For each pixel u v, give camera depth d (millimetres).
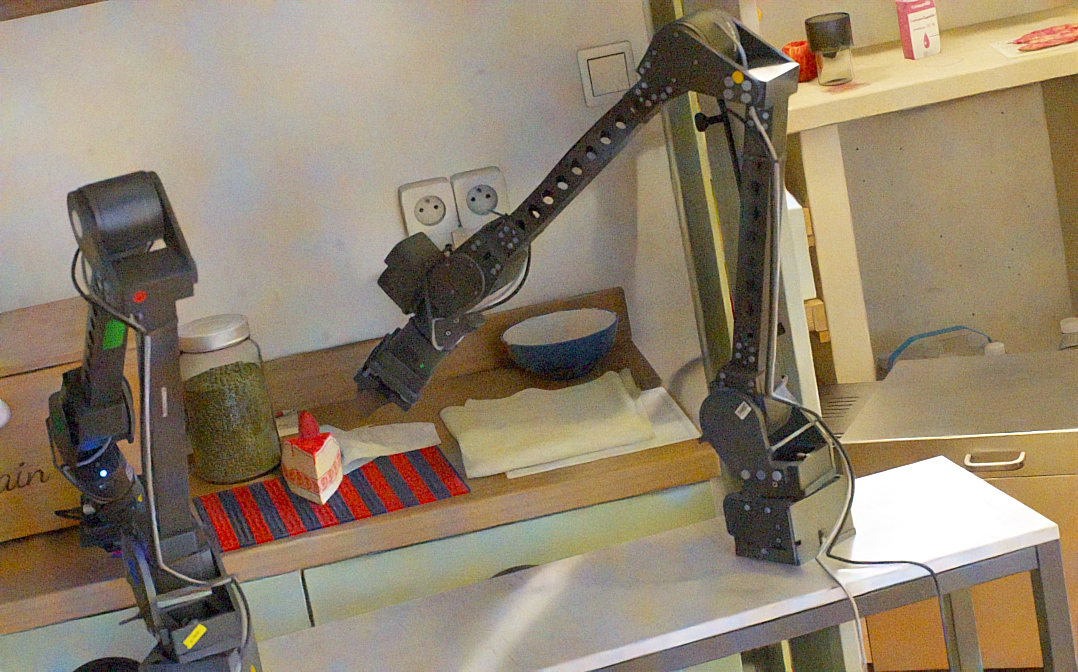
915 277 5641
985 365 5019
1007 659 4788
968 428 4721
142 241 2809
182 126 3699
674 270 3846
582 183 3160
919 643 4832
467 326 3316
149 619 2987
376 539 3302
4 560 3400
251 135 3716
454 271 3254
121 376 3067
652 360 3871
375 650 3087
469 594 3197
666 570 3163
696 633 2998
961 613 3380
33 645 3280
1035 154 5619
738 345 3109
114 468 3175
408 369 3318
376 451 3516
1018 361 5009
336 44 3705
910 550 3094
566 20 3744
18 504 3438
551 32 3745
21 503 3439
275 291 3769
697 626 2997
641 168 3806
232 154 3718
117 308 2939
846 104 5117
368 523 3301
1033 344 5712
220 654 2966
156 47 3670
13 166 3678
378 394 3328
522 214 3211
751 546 3145
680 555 3199
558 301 3795
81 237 2801
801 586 3050
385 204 3764
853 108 5121
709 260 3855
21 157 3677
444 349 3337
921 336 5450
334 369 3767
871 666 4924
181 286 2769
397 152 3751
